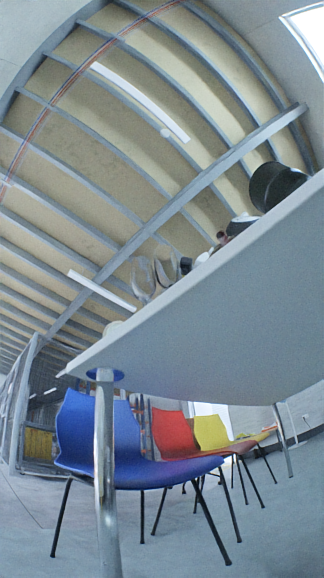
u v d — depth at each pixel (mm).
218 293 251
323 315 330
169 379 464
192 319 288
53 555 204
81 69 1112
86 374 407
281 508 424
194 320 290
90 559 240
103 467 260
